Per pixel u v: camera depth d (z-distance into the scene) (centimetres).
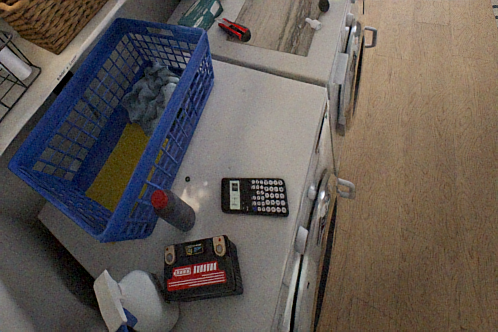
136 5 130.1
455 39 172.7
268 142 79.7
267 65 96.8
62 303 64.9
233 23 112.7
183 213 67.3
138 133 93.5
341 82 91.9
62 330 55.8
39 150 82.9
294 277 72.9
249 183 73.2
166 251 62.1
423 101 156.4
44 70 71.7
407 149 144.4
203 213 73.5
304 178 70.9
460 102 150.0
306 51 94.8
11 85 72.3
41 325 53.2
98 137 98.0
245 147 81.0
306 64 91.8
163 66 95.5
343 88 111.8
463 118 144.9
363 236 128.5
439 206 126.4
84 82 94.8
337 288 120.6
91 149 95.7
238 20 115.9
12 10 63.9
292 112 83.0
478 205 122.4
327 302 118.9
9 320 49.1
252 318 57.6
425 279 113.8
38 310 56.9
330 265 105.5
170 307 59.4
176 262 60.0
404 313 109.9
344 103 112.3
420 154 141.2
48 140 85.0
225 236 61.4
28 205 97.7
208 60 92.2
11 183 92.4
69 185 88.8
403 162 141.4
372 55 184.5
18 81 72.4
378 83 171.3
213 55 109.5
